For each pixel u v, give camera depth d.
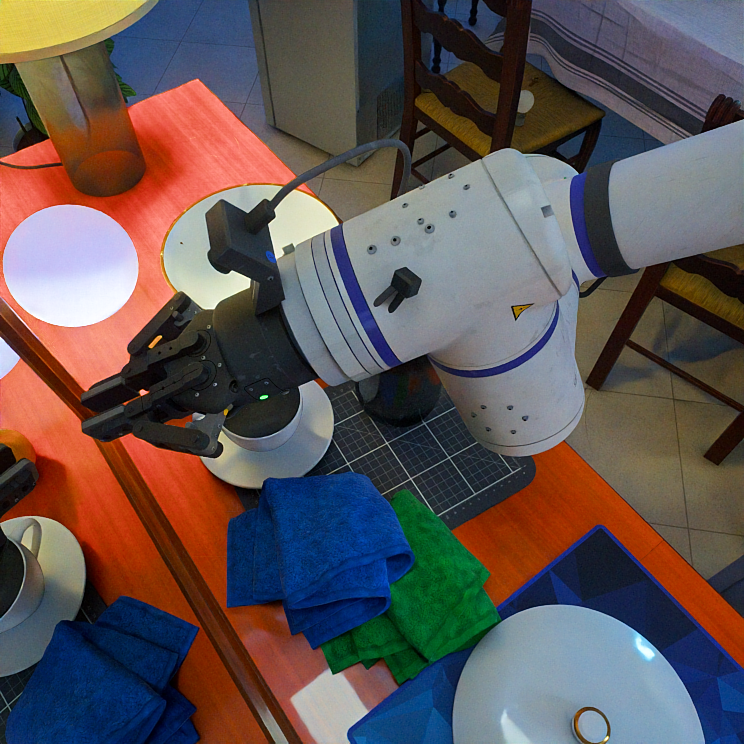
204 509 0.715
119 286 0.790
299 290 0.409
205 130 1.061
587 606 0.655
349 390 0.792
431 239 0.387
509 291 0.394
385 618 0.629
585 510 0.712
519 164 0.385
